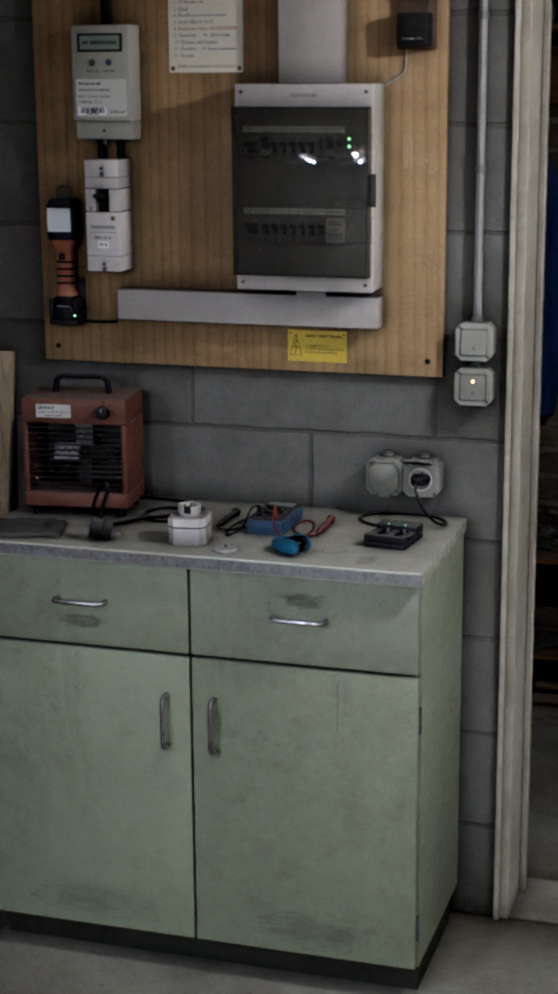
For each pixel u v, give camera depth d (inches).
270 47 131.04
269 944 132.29
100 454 137.88
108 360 140.85
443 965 135.71
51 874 136.53
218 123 133.59
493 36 126.81
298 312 133.52
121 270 135.92
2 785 135.92
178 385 140.36
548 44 130.87
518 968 135.19
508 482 133.81
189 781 131.01
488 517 135.40
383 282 132.74
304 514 136.66
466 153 129.35
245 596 126.11
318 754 127.37
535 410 137.66
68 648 131.36
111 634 130.02
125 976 134.39
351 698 125.56
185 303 136.03
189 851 132.43
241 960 136.04
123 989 132.52
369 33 128.65
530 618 141.79
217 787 130.44
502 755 139.28
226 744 129.37
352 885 129.06
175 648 128.74
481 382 131.12
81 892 136.11
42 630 131.65
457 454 134.95
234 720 128.71
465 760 140.72
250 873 131.33
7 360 143.48
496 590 136.60
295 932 131.39
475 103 128.31
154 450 142.31
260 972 134.85
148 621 128.87
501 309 131.31
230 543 128.64
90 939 139.66
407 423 135.53
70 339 141.40
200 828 131.68
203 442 140.89
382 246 131.65
